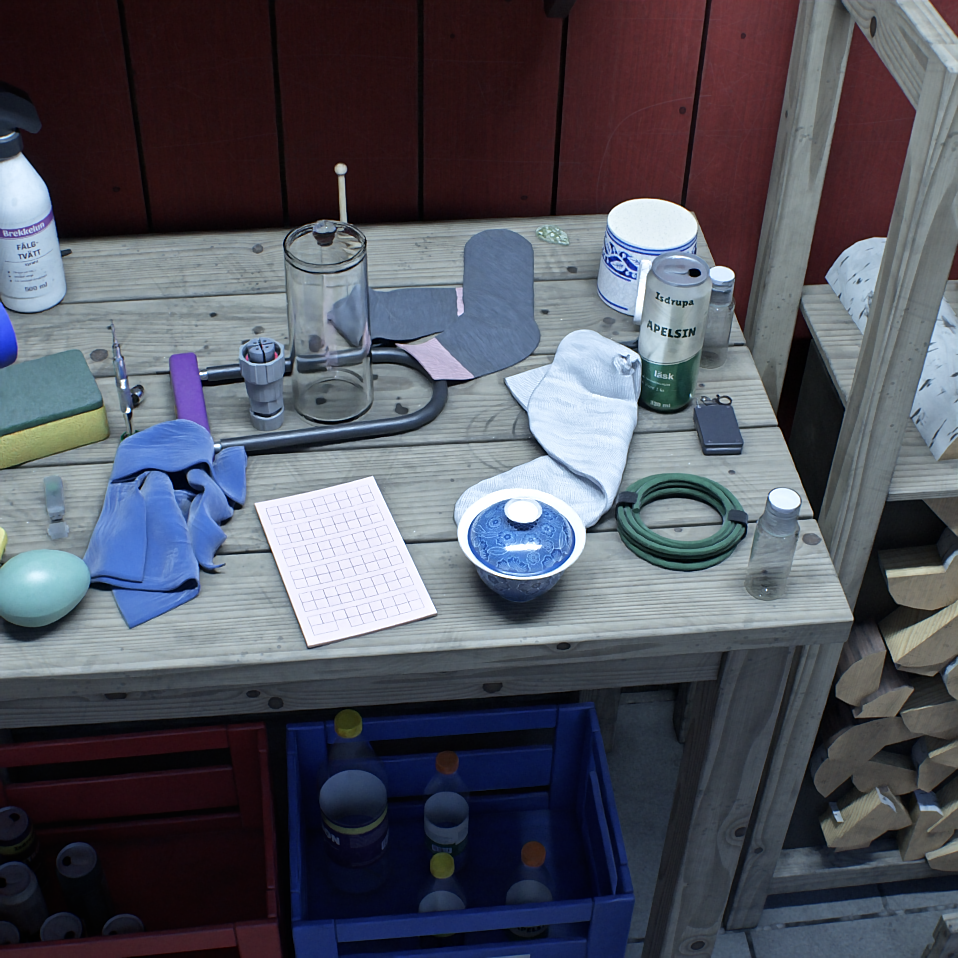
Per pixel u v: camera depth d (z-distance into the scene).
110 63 1.429
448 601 1.178
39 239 1.391
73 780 1.899
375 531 1.227
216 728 1.865
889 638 1.603
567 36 1.469
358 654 1.136
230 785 1.947
